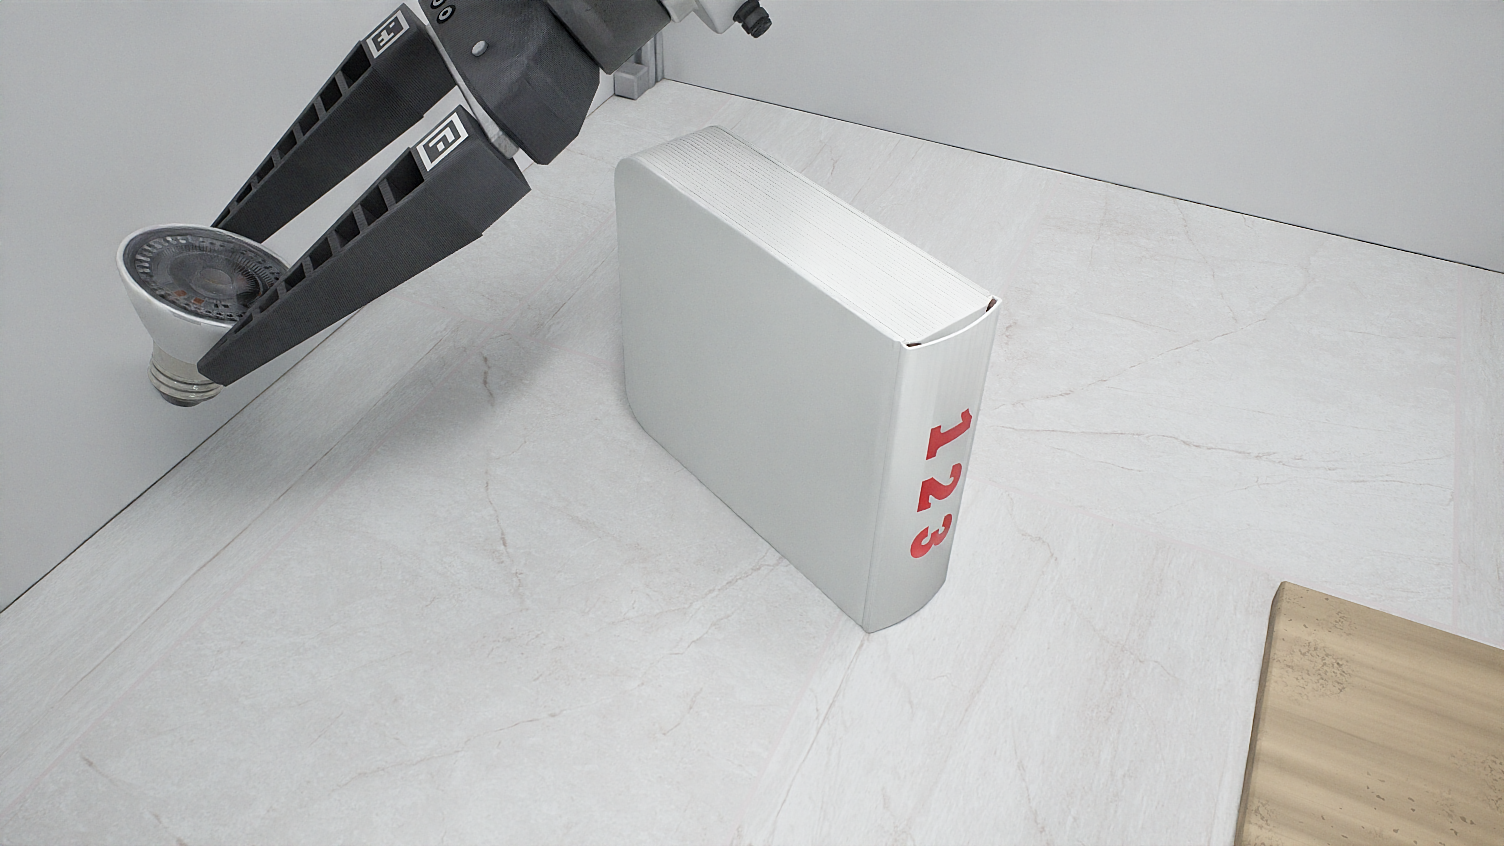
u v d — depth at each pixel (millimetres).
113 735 458
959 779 454
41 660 482
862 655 495
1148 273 707
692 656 492
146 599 506
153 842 426
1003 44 756
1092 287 694
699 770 453
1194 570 535
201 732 460
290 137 462
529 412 600
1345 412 618
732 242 461
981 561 535
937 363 414
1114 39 726
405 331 646
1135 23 715
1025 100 772
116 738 457
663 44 857
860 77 809
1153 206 762
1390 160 703
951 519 490
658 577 523
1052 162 790
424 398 606
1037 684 487
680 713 472
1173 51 716
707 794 446
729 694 479
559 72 397
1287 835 424
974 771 456
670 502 557
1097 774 457
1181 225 746
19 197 451
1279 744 451
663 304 524
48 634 492
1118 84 741
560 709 472
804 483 493
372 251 394
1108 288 694
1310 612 499
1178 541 548
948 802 446
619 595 515
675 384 546
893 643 500
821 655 494
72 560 521
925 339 410
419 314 657
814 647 497
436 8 426
